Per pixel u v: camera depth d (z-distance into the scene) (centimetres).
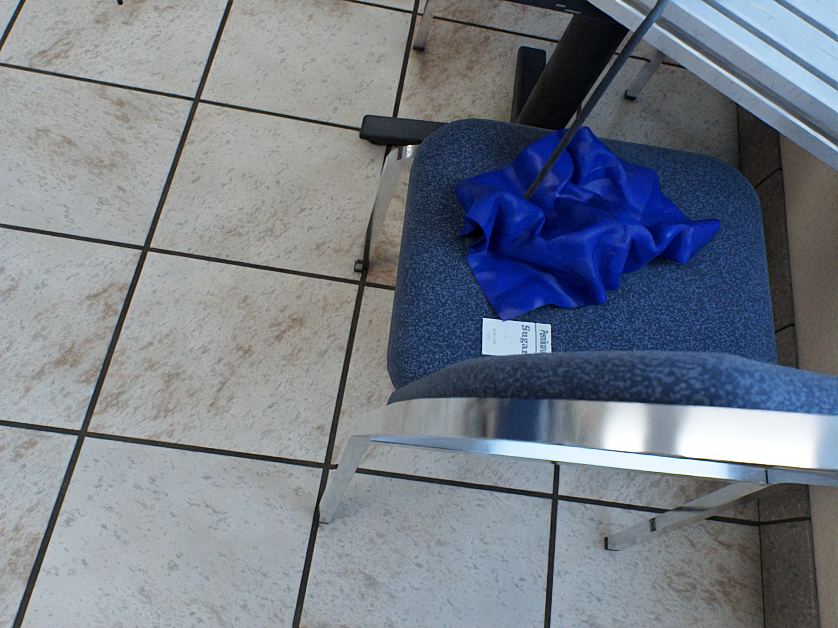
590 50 103.2
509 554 108.9
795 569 106.3
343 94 137.8
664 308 75.4
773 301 125.2
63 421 106.5
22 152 122.6
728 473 76.3
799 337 117.8
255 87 135.3
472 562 107.6
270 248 122.7
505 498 112.1
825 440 24.7
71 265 116.1
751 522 117.0
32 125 124.9
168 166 125.9
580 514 113.0
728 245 80.0
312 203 127.4
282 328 117.4
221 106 132.7
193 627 98.6
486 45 148.3
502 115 141.8
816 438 24.8
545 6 55.0
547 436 29.5
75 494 102.9
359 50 142.6
